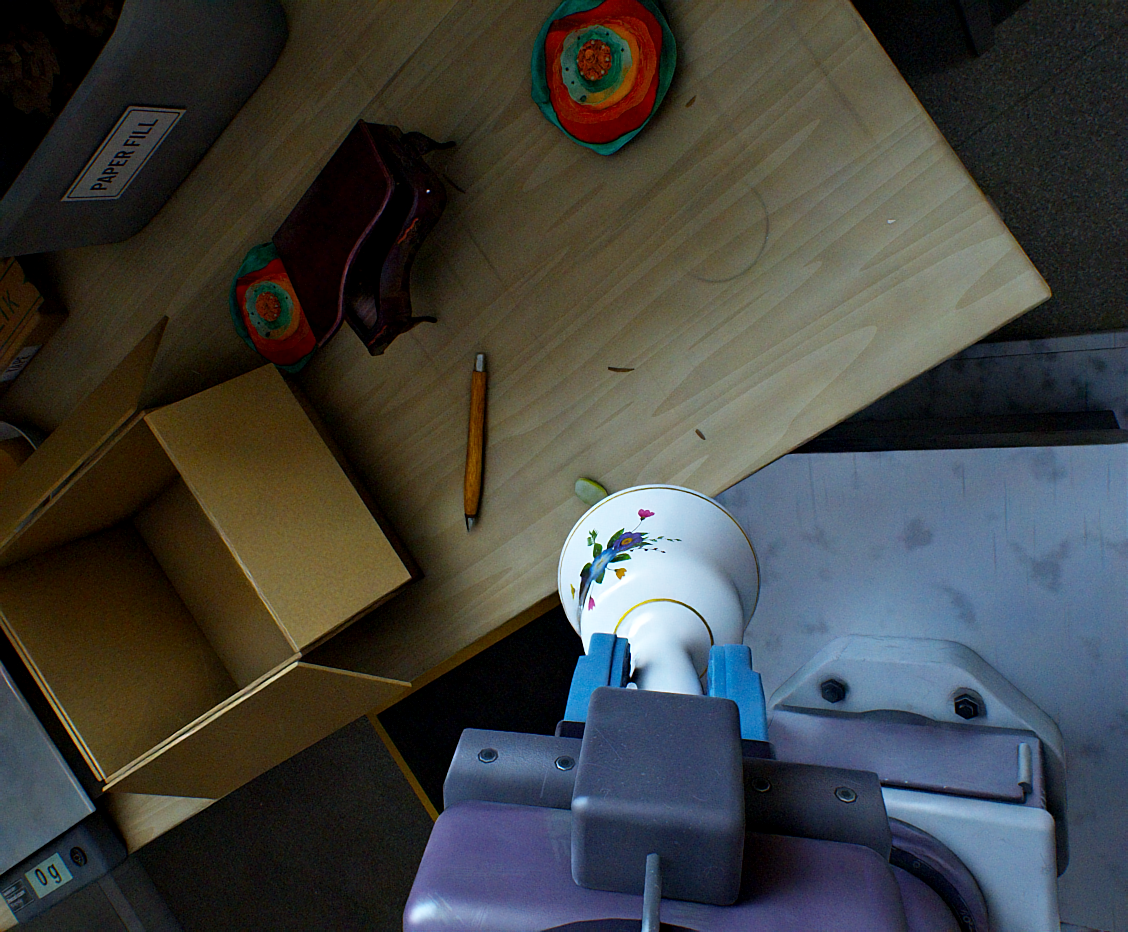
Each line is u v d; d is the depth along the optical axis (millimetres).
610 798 173
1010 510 724
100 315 850
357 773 2148
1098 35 1232
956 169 533
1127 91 1233
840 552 788
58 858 1027
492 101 640
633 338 639
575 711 238
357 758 2136
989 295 541
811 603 810
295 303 732
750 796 203
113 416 662
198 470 643
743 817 171
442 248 685
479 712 1947
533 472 700
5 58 733
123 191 722
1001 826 609
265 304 734
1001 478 721
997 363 1231
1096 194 1273
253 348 767
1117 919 769
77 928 2408
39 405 915
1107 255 1285
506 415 697
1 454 895
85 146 648
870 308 570
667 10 578
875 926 174
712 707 196
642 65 574
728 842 170
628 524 337
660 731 189
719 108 578
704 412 630
